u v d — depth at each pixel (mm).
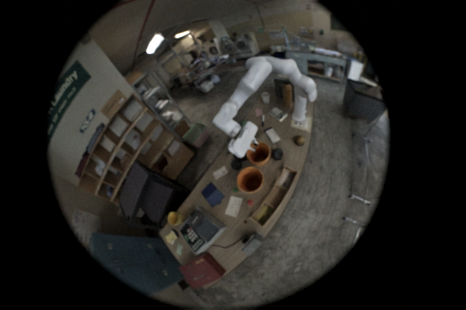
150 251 717
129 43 1555
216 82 4063
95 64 575
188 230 478
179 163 1915
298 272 356
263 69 353
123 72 3465
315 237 561
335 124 1182
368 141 596
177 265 725
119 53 1603
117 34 828
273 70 408
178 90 5908
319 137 1276
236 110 458
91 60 494
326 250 362
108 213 941
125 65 2888
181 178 2008
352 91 708
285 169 560
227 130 519
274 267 545
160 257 717
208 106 3131
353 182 603
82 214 450
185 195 1533
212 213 589
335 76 1462
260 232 409
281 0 1407
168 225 619
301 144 577
